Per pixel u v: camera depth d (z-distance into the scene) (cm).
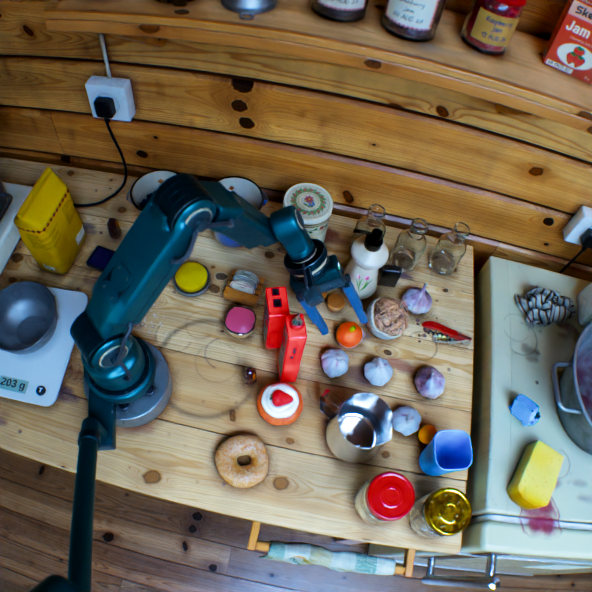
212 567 139.6
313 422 83.5
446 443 78.7
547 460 73.0
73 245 93.2
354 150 91.2
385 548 123.4
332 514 76.1
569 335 89.6
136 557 138.9
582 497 74.0
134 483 76.1
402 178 94.8
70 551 47.8
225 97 86.0
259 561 141.6
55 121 98.1
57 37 78.5
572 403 73.2
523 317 90.8
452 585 84.1
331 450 79.9
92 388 73.0
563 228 95.2
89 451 60.5
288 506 76.3
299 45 54.1
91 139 101.5
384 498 68.7
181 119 92.5
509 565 98.0
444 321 94.8
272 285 96.0
